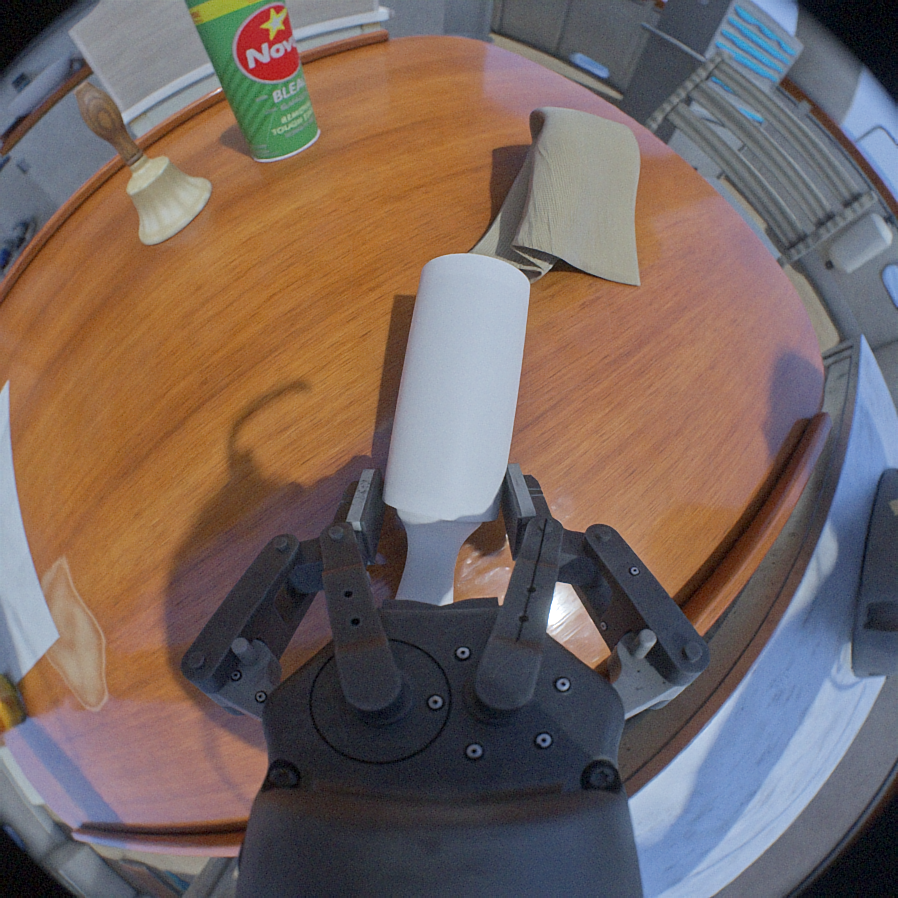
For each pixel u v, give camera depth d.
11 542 0.154
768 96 0.205
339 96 0.232
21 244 0.585
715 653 0.167
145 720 0.141
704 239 0.208
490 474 0.128
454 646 0.074
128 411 0.176
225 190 0.207
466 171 0.208
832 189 0.217
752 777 0.110
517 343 0.131
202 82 0.273
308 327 0.185
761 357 0.191
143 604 0.157
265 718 0.056
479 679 0.058
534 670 0.059
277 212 0.200
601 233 0.178
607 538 0.098
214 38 0.080
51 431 0.173
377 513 0.138
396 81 0.238
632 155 0.153
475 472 0.124
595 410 0.180
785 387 0.188
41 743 0.113
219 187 0.208
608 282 0.194
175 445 0.173
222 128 0.227
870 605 0.118
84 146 0.414
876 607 0.114
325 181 0.205
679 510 0.172
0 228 0.461
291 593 0.108
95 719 0.135
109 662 0.147
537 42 1.396
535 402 0.180
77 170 0.464
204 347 0.183
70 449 0.171
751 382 0.187
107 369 0.181
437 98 0.230
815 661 0.125
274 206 0.202
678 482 0.175
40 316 0.191
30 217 0.583
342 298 0.188
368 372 0.181
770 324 0.197
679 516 0.172
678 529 0.171
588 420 0.179
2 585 0.145
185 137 0.229
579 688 0.060
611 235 0.180
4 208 0.415
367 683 0.058
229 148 0.219
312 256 0.193
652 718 0.166
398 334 0.185
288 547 0.104
